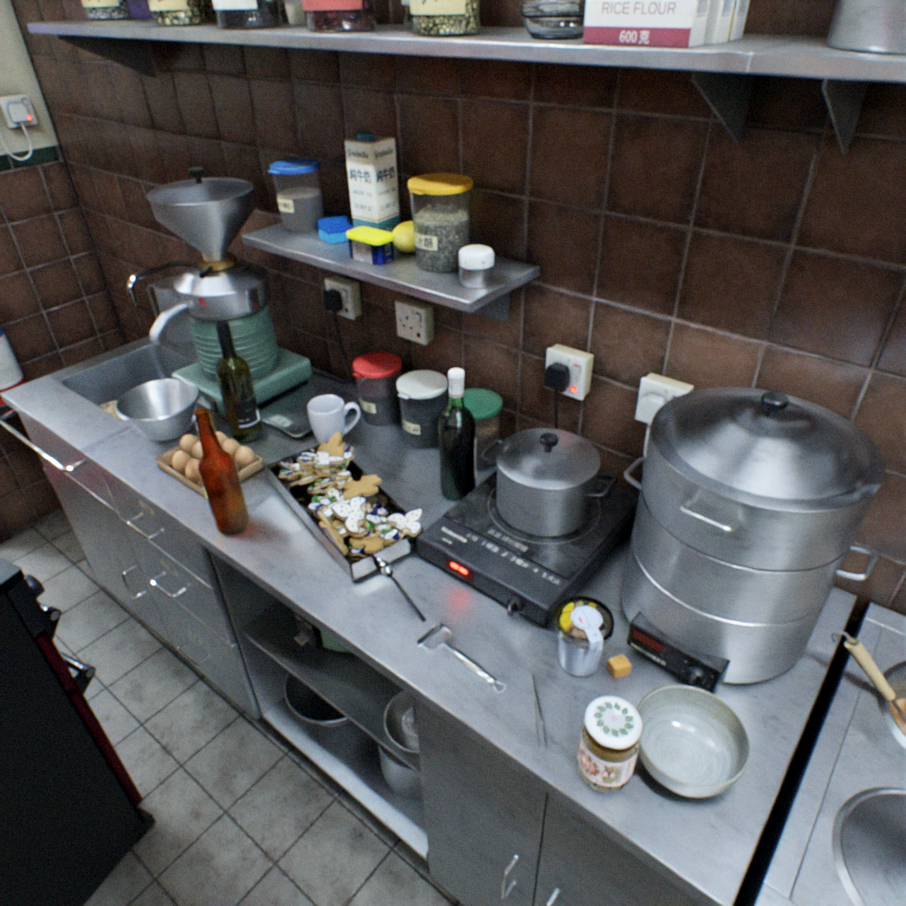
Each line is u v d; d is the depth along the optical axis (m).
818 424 0.894
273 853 1.631
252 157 1.646
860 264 0.934
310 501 1.396
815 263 0.969
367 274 1.253
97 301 2.529
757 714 0.988
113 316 2.597
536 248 1.254
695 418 0.941
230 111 1.617
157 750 1.855
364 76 1.317
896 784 0.900
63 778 1.381
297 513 1.357
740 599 0.912
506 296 1.334
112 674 2.062
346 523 1.255
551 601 1.100
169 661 2.098
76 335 2.512
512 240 1.280
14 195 2.196
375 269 1.262
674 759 0.924
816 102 0.878
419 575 1.230
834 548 0.866
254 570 1.248
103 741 1.450
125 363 1.998
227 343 1.457
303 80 1.426
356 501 1.289
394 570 1.242
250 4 1.131
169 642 2.017
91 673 1.434
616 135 1.062
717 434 0.896
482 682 1.041
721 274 1.061
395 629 1.129
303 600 1.186
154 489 1.453
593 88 1.050
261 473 1.494
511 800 1.055
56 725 1.331
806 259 0.974
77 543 2.549
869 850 0.824
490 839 1.181
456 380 1.249
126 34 1.322
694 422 0.934
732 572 0.891
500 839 1.154
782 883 0.805
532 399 1.440
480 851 1.237
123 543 1.811
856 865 0.813
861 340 0.978
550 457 1.199
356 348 1.744
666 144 1.021
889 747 0.943
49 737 1.323
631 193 1.091
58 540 2.565
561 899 1.112
